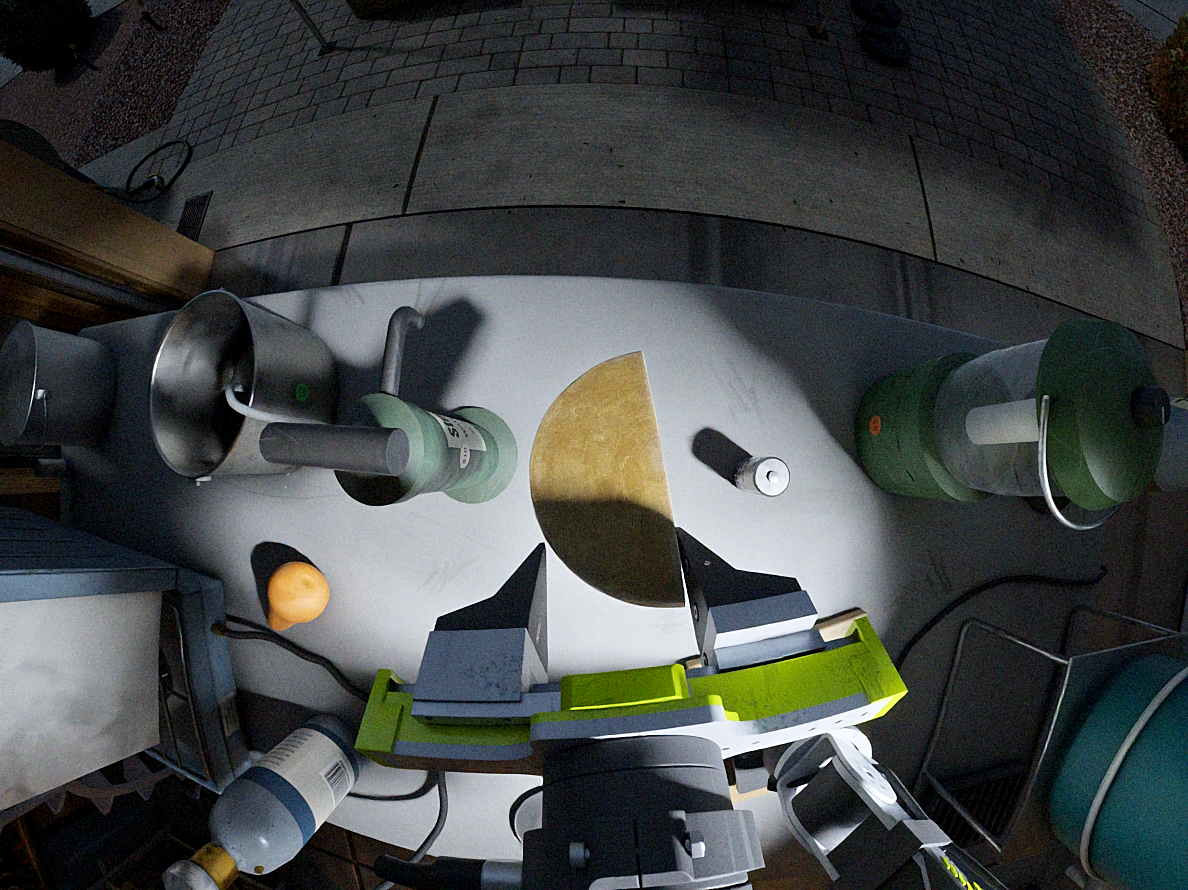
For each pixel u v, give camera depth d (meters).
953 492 0.260
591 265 1.126
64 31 1.193
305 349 0.341
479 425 0.372
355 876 1.152
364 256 1.166
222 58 1.257
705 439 0.373
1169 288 0.978
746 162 1.105
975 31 1.046
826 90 1.092
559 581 0.378
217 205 1.218
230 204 1.213
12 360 0.281
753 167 1.104
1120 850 0.126
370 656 0.388
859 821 0.188
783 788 0.260
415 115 1.169
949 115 1.061
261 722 0.397
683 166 1.116
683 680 0.101
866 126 1.082
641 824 0.065
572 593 0.377
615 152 1.127
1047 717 0.333
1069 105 1.015
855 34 1.084
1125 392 0.125
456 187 1.153
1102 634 0.995
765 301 0.371
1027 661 0.345
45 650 0.177
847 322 0.366
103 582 0.232
